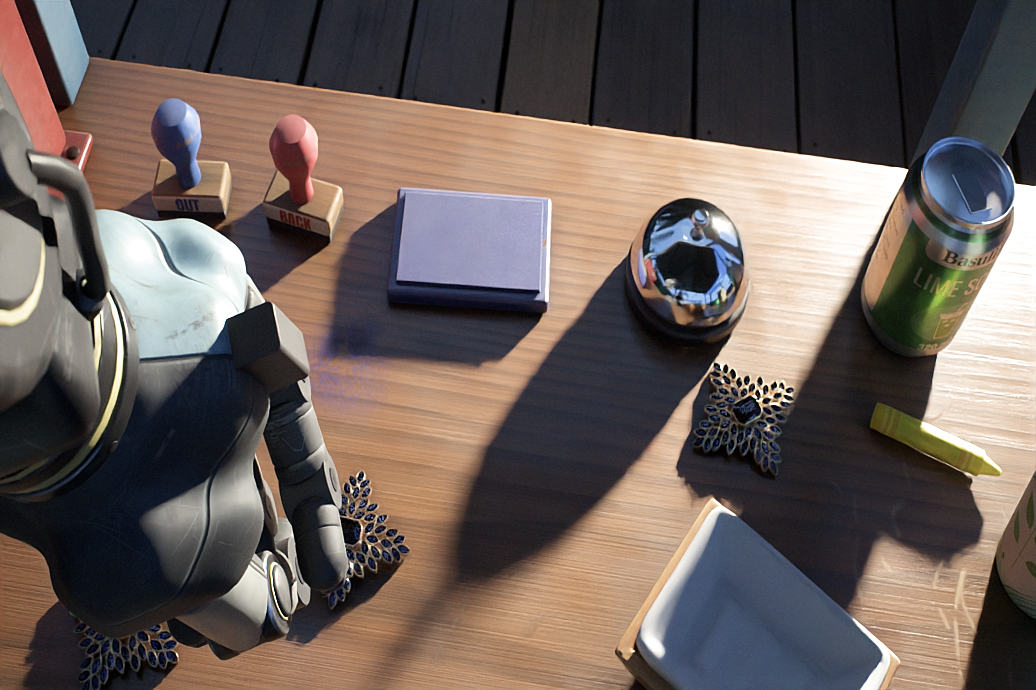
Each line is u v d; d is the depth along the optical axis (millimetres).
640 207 757
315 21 2042
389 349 698
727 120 1938
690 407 684
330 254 731
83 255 273
